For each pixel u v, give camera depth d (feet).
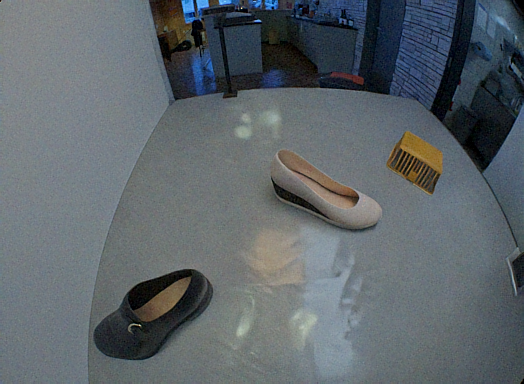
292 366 0.775
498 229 0.981
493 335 0.432
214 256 1.206
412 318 0.815
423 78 4.153
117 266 1.159
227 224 1.343
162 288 0.961
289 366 0.776
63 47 0.611
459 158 1.637
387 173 1.534
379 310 0.900
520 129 1.129
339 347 0.809
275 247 1.222
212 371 0.768
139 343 0.720
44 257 0.647
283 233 1.277
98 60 1.034
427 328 0.741
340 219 1.207
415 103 2.483
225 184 1.561
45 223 0.700
